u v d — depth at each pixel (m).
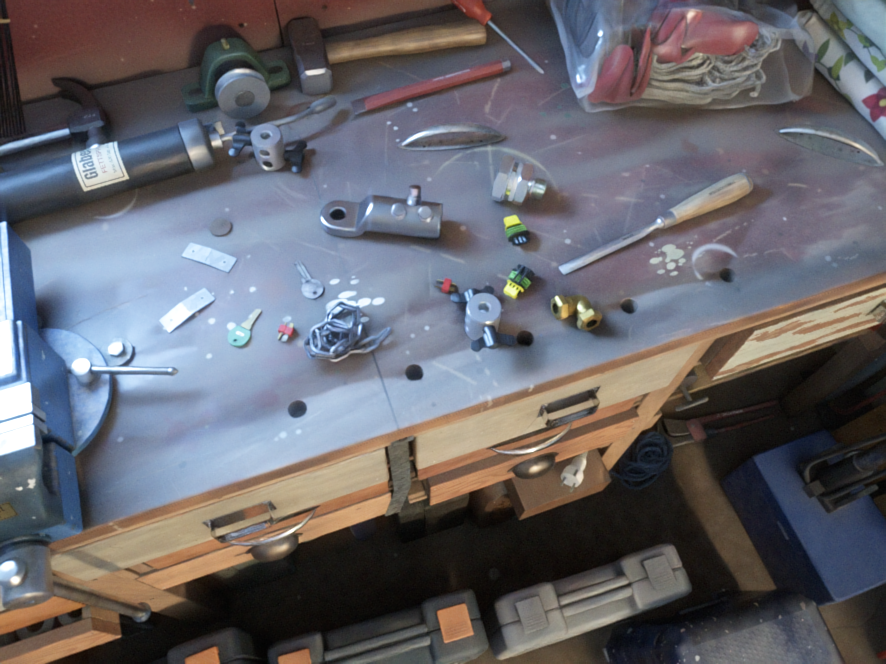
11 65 0.846
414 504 1.290
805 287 0.784
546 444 0.969
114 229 0.806
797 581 1.381
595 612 1.225
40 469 0.543
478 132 0.882
